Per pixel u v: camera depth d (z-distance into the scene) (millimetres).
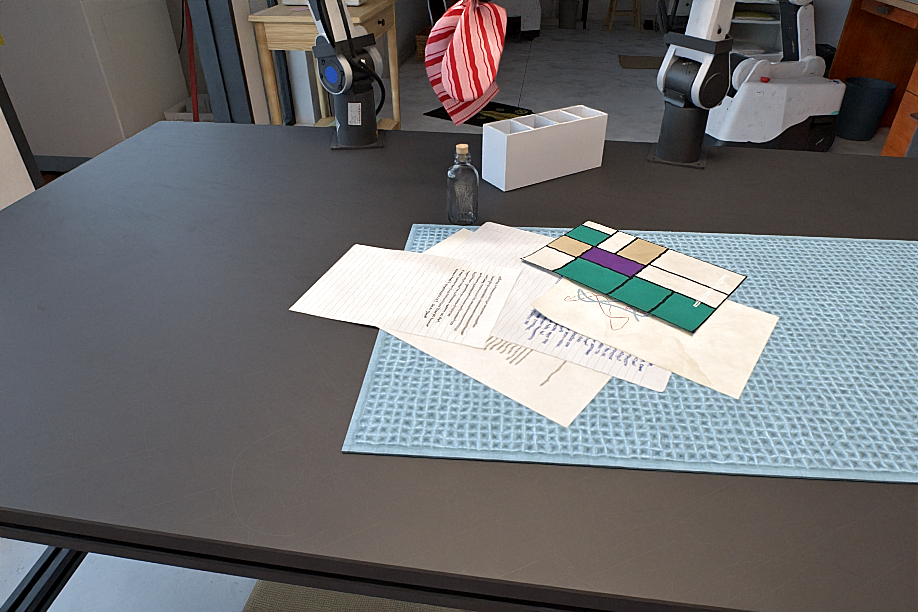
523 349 550
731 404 491
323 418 481
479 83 619
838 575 366
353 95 952
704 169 926
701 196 842
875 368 528
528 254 696
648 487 424
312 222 773
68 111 2549
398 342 560
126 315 600
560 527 397
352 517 404
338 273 666
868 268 673
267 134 1065
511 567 373
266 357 545
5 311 606
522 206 813
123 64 2539
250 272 670
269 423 476
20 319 594
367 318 591
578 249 705
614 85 4106
